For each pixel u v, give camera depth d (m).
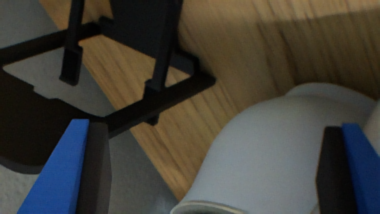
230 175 0.252
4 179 0.400
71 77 0.329
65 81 0.332
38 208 0.069
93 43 0.366
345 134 0.075
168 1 0.279
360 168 0.070
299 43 0.262
